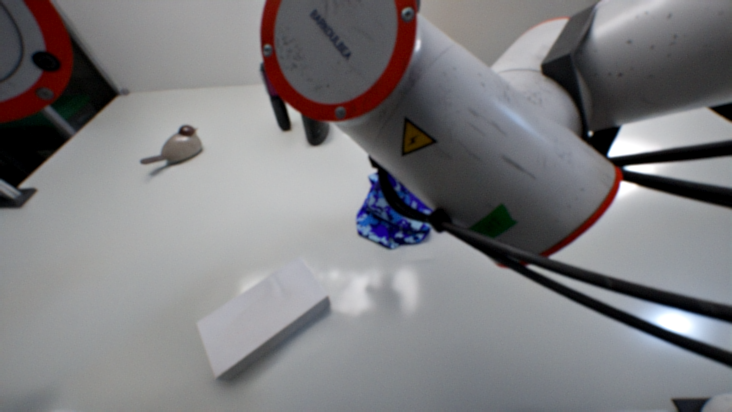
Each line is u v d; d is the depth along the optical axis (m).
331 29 0.126
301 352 0.418
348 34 0.124
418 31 0.124
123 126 0.876
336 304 0.463
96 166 0.749
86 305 0.488
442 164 0.131
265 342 0.397
